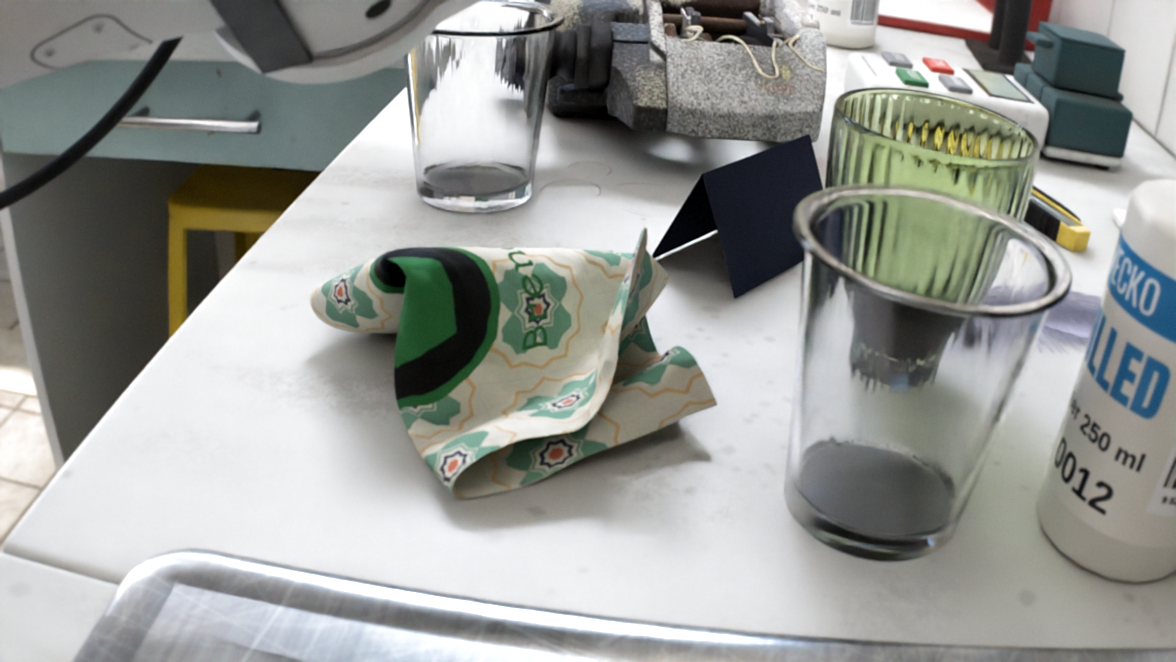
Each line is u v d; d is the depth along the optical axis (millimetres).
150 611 256
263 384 364
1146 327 257
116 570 272
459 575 286
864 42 877
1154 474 266
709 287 450
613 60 553
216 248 1637
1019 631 270
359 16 256
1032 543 305
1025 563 297
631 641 262
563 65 560
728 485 329
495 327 355
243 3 230
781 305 440
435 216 501
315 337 395
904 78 641
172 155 972
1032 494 328
